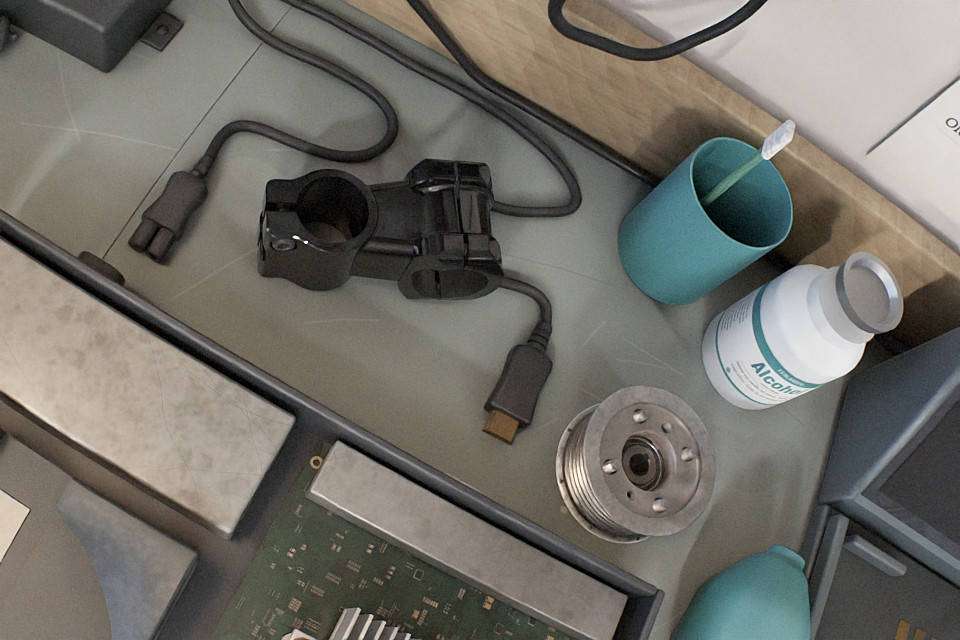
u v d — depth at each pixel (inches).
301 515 11.98
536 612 11.97
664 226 14.39
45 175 12.76
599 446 13.23
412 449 13.36
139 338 11.17
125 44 13.61
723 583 12.84
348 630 10.44
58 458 11.14
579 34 13.10
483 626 12.30
